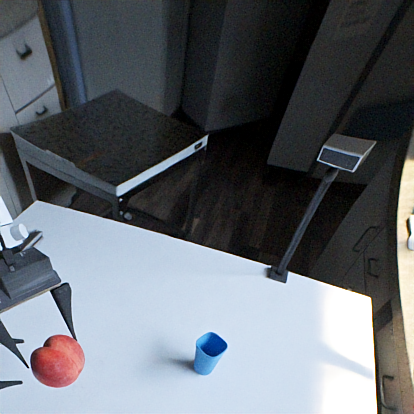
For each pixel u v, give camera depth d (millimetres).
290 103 2763
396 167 1364
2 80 1723
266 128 3862
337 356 788
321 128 2811
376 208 1385
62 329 769
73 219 1026
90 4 2888
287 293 903
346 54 2603
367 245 1310
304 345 799
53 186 2247
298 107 2766
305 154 2946
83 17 2940
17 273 342
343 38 2576
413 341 811
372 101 2682
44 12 2988
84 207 2637
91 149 1513
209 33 3112
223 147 3533
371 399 725
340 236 1705
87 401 667
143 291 863
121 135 1656
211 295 875
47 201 2242
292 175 3272
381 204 1357
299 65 4656
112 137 1634
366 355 798
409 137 1419
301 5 3244
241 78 3254
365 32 2559
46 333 758
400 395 787
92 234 987
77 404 661
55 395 669
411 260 1001
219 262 957
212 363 662
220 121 3410
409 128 1472
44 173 2108
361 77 2629
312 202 731
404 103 2662
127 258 935
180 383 709
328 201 3020
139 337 774
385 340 935
